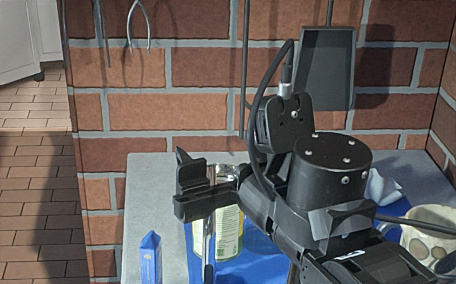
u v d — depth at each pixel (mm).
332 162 497
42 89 3853
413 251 901
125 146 1260
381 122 1288
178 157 663
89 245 1386
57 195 2891
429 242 877
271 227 586
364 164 499
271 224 584
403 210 1128
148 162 1233
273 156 564
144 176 1189
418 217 948
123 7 1108
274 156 564
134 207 1102
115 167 1284
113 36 1134
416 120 1294
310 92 1190
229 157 1263
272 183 578
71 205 2828
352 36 1141
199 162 594
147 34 1139
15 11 3644
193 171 597
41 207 2806
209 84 1204
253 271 969
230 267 975
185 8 1119
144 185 1163
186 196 595
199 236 969
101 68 1165
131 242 1019
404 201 1153
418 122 1297
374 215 526
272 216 560
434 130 1293
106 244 1389
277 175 588
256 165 505
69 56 1149
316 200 509
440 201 1160
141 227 1054
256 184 591
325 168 490
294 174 514
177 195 597
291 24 1155
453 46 1198
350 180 497
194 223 969
